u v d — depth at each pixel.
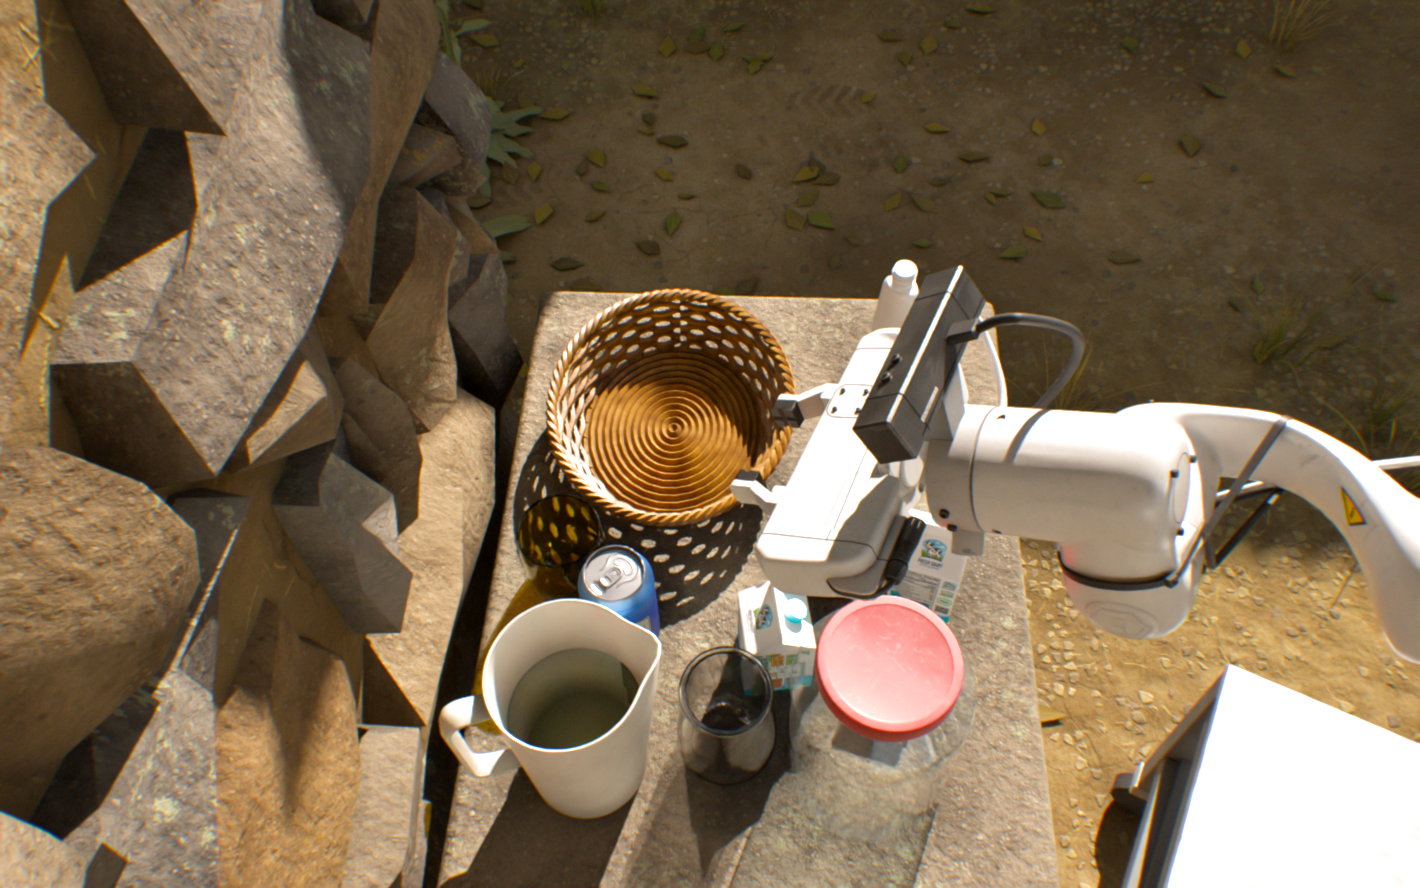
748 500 0.758
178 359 0.576
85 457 0.568
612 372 1.242
